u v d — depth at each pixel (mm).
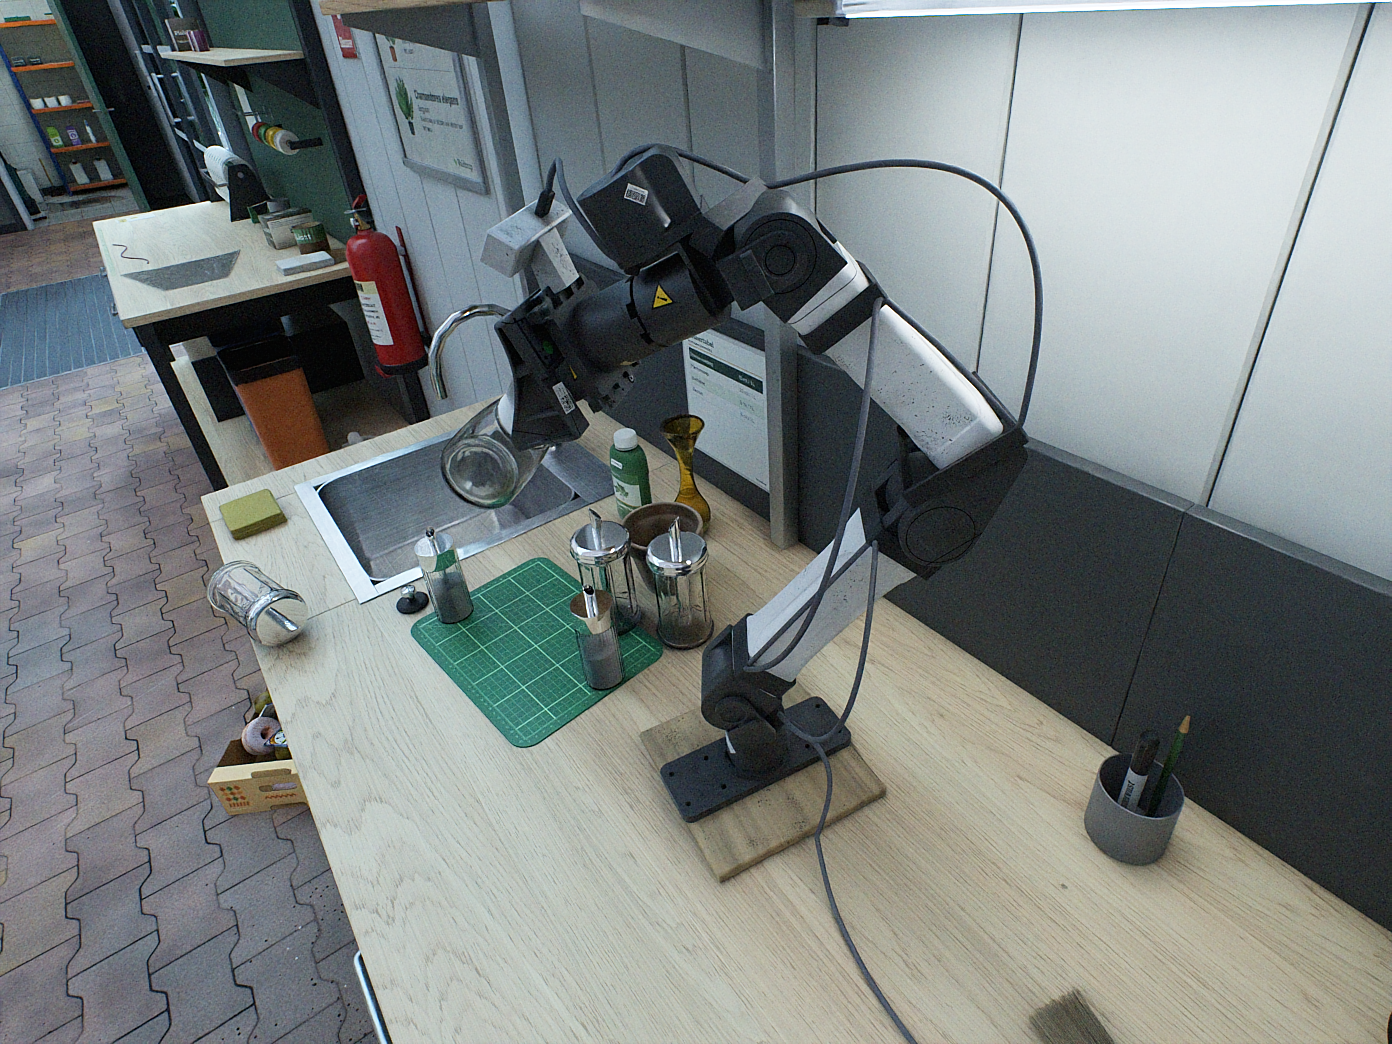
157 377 4336
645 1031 630
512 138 1431
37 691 2309
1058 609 810
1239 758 705
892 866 731
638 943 688
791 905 707
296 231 2688
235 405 3273
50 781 2025
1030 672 876
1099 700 811
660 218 507
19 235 7794
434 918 720
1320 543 622
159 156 8365
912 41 748
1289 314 581
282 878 1750
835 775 804
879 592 672
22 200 8230
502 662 990
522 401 602
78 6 7554
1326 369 575
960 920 685
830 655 963
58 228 7948
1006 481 586
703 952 678
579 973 670
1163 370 672
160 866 1796
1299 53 521
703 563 933
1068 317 724
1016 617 862
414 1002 660
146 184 8385
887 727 865
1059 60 646
